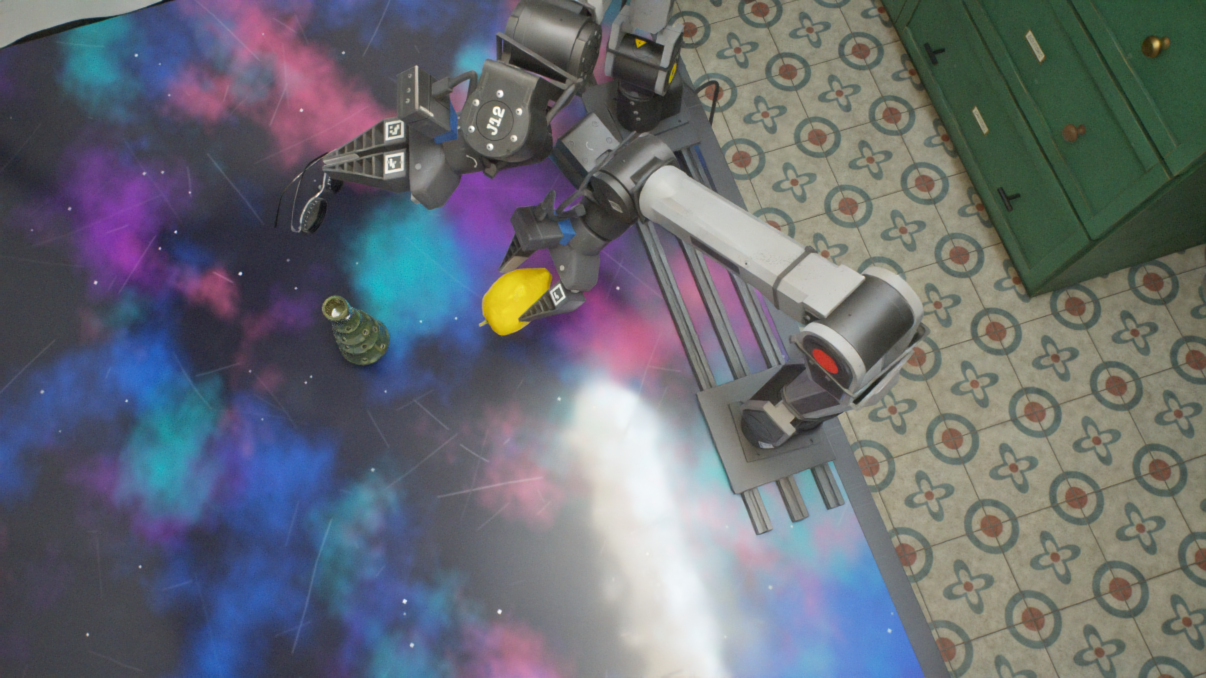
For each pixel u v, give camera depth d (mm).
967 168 2088
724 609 1054
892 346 695
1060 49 1594
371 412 1136
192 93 1288
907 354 745
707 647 1041
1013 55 1729
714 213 771
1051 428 1905
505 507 1095
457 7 1327
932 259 2031
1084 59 1531
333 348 1163
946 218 2062
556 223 910
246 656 1046
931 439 1902
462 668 1038
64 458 1123
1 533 1095
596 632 1048
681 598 1058
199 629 1056
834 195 2085
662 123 1224
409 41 1310
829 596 1056
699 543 1078
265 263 1203
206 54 1308
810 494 1094
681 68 1291
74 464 1121
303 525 1092
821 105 2162
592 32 721
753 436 1051
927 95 2165
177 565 1080
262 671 1041
